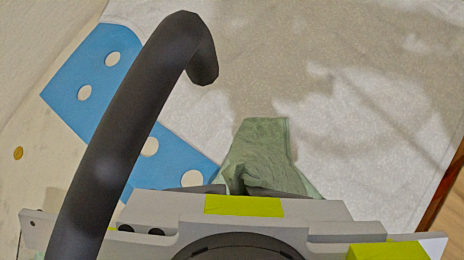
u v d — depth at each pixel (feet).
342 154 1.474
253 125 1.537
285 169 1.027
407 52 1.585
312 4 1.804
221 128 1.640
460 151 3.669
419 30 1.615
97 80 1.931
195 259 0.355
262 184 0.692
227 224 0.384
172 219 0.444
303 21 1.772
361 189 1.400
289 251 0.379
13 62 1.896
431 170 1.345
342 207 0.504
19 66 1.950
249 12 1.864
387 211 1.341
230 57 1.776
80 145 1.811
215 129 1.645
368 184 1.401
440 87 1.447
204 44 0.190
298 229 0.387
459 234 1.240
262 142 1.502
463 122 1.334
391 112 1.486
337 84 1.601
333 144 1.500
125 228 0.427
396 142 1.427
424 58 1.552
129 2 2.099
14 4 1.694
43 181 1.780
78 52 2.058
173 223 0.435
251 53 1.759
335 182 1.436
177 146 1.668
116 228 0.428
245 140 1.457
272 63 1.713
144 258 0.400
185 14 0.169
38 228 0.468
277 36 1.767
